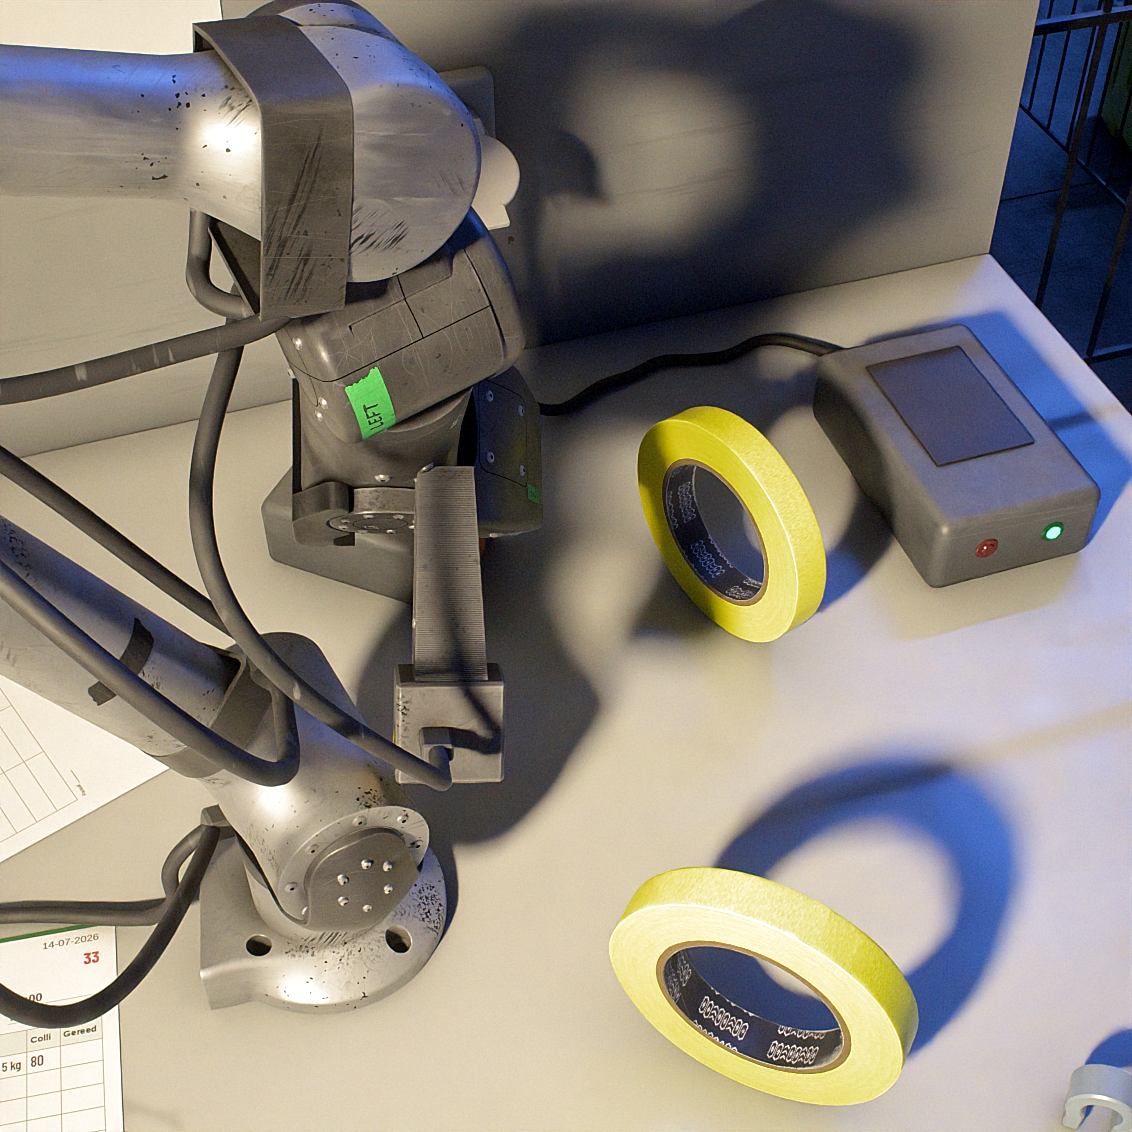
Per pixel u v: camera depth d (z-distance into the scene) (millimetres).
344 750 648
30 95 423
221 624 581
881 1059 629
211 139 449
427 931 733
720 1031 681
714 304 1071
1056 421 990
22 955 737
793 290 1084
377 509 665
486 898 758
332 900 640
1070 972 728
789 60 959
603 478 958
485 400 709
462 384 545
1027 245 2758
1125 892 757
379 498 666
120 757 816
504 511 710
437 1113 684
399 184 471
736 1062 682
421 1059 701
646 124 958
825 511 937
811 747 818
